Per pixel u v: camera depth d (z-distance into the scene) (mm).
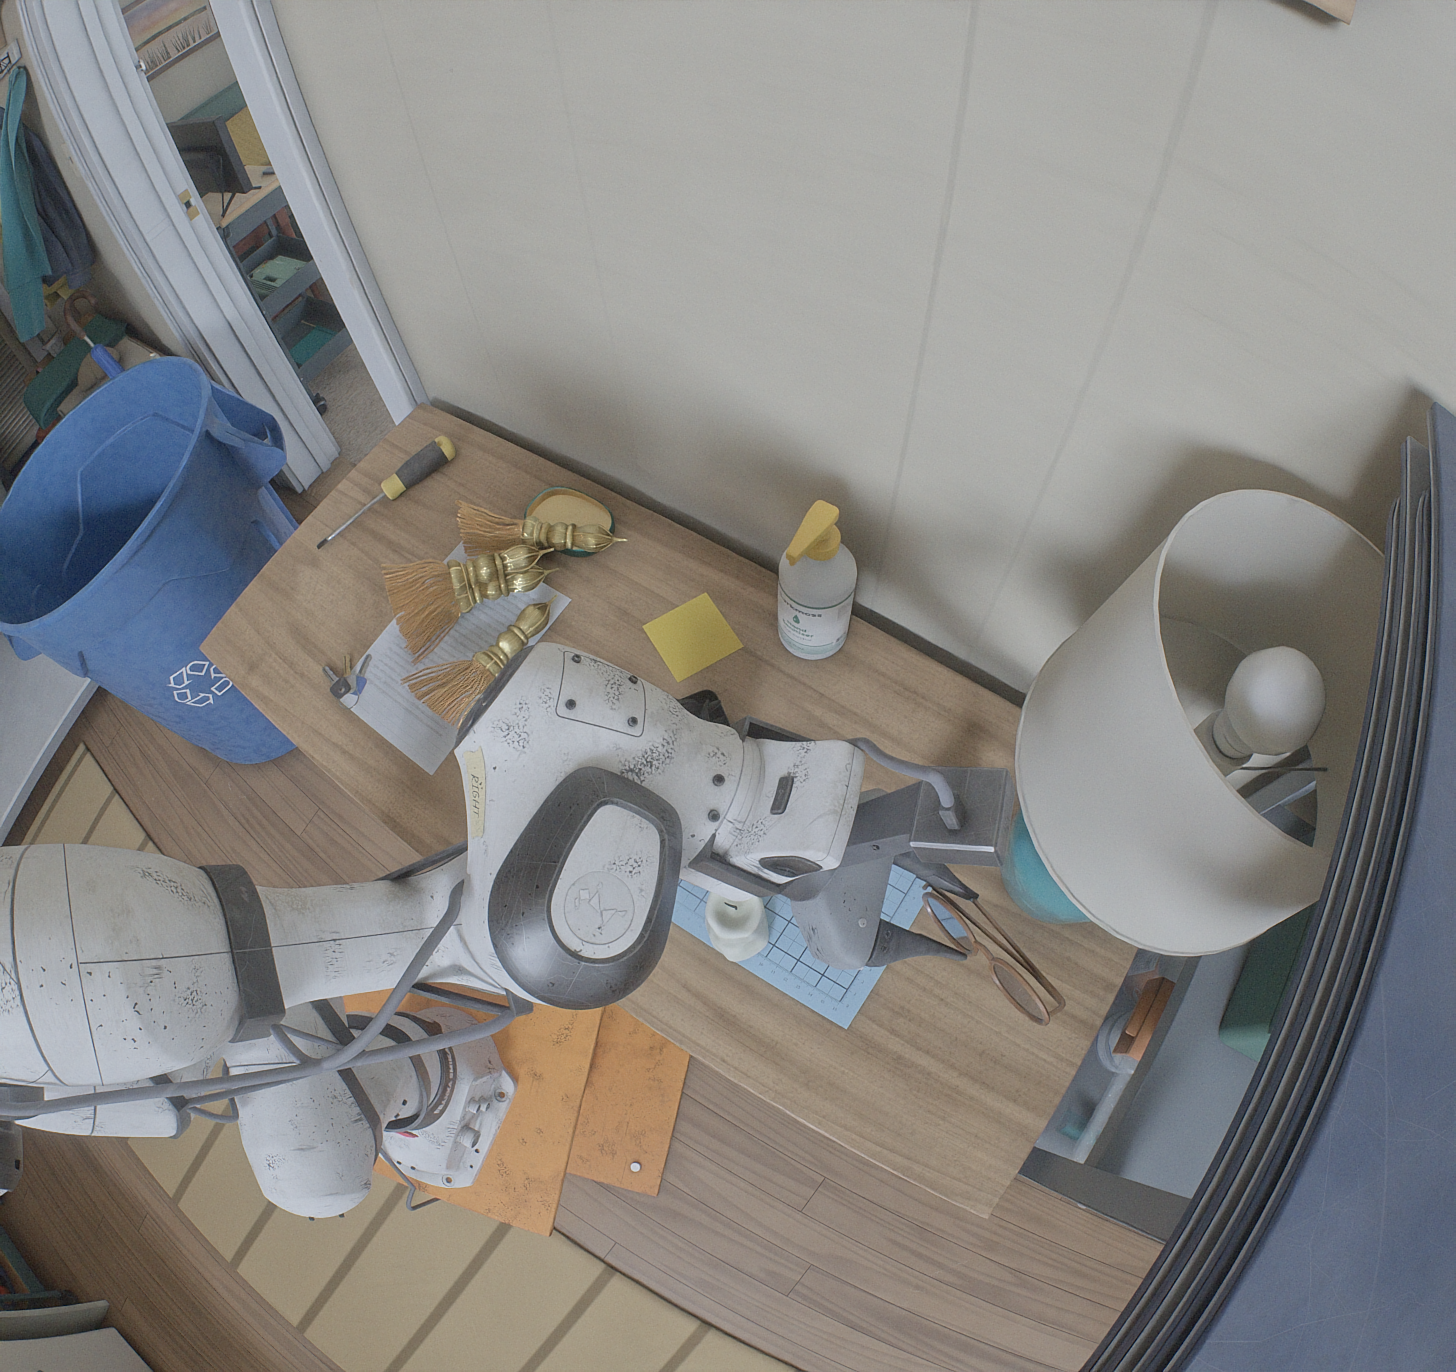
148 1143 1219
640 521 873
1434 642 205
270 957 304
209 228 1233
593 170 510
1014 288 420
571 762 364
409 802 744
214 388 1142
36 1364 543
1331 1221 131
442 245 689
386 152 591
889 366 539
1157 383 412
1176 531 340
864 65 335
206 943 269
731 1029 651
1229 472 428
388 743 770
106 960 215
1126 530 529
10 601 1025
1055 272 393
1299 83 204
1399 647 233
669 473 842
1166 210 314
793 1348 1107
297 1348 1046
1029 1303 1117
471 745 361
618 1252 1199
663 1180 1262
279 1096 452
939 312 470
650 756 383
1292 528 373
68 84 659
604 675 389
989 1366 1061
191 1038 246
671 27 363
